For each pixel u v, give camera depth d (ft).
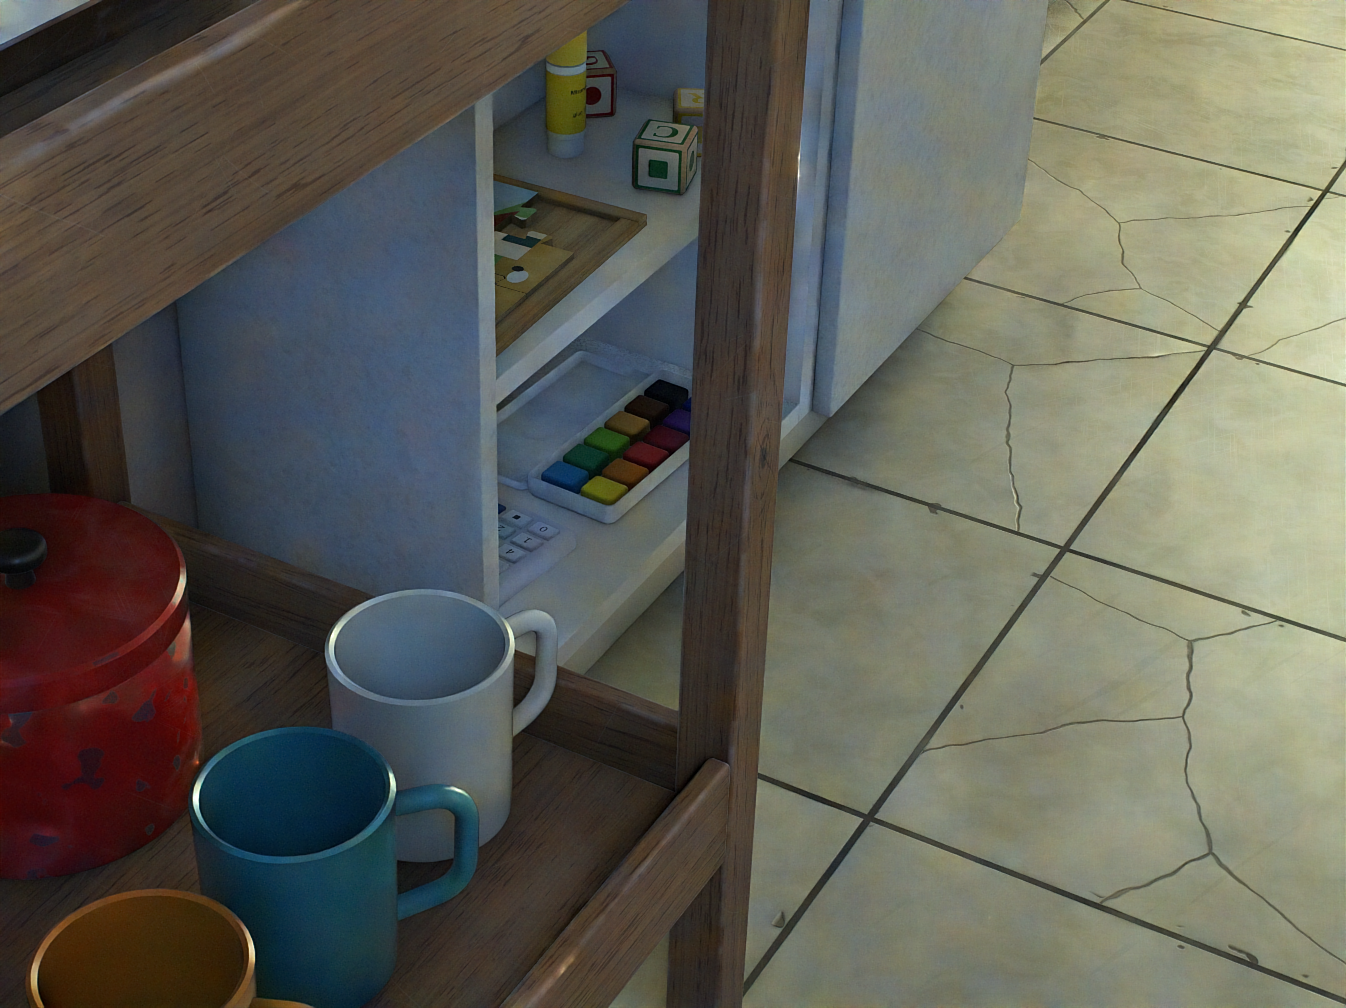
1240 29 8.064
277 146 1.979
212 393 4.339
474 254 3.853
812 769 4.808
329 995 3.115
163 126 1.836
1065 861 4.605
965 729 4.929
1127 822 4.705
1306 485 5.735
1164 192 7.022
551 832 3.477
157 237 1.871
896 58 5.108
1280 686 5.081
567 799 3.538
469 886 3.378
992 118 5.815
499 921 3.322
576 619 4.683
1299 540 5.540
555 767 3.598
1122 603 5.312
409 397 4.090
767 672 5.066
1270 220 6.892
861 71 4.950
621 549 4.886
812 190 5.075
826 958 4.369
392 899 3.139
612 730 3.609
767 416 3.172
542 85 5.120
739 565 3.272
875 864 4.582
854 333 5.398
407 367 4.057
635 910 3.294
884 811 4.709
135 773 3.338
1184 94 7.607
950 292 6.476
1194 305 6.458
